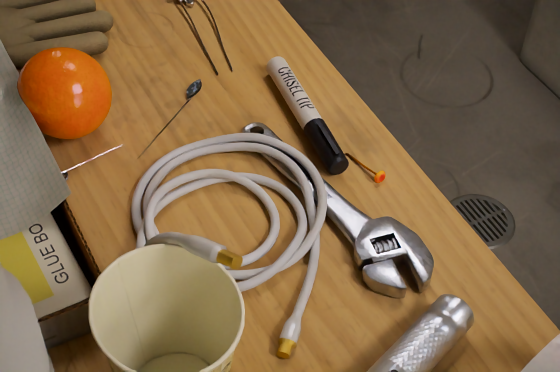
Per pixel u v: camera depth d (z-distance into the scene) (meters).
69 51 0.702
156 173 0.707
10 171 0.684
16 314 0.324
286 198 0.699
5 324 0.309
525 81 2.149
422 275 0.642
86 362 0.604
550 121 2.063
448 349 0.599
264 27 0.840
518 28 2.278
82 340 0.615
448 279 0.659
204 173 0.699
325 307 0.639
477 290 0.654
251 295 0.643
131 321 0.563
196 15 0.847
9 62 0.754
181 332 0.588
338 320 0.632
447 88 2.124
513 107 2.089
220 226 0.683
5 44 0.775
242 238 0.677
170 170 0.714
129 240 0.672
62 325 0.596
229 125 0.754
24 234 0.651
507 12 2.319
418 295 0.649
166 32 0.829
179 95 0.776
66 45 0.781
